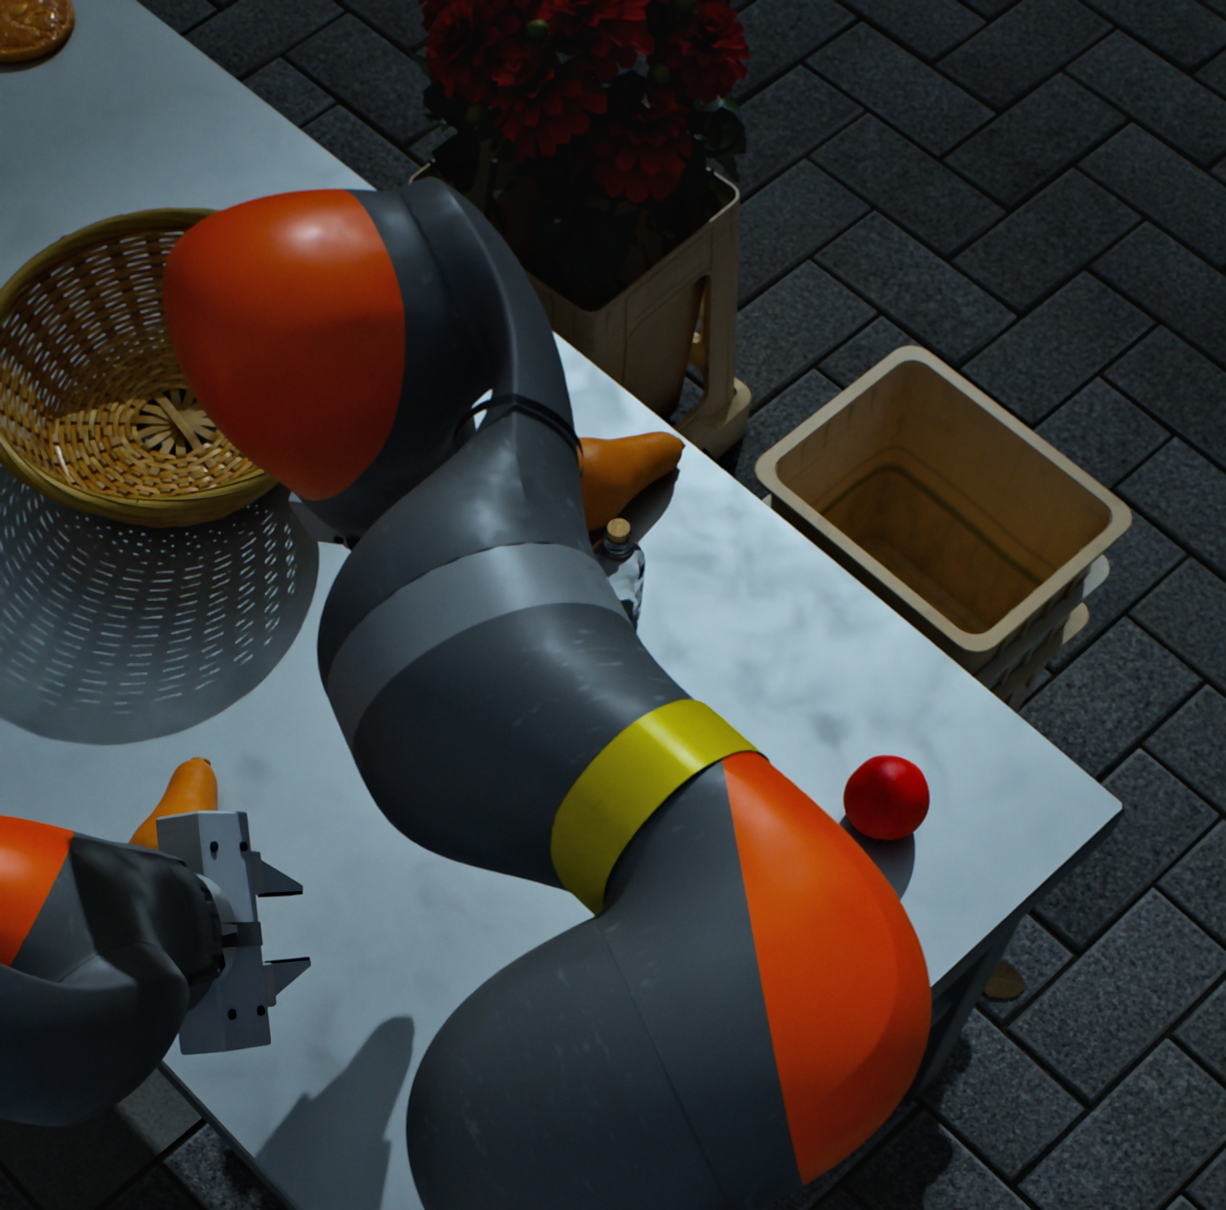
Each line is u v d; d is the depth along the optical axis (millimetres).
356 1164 1251
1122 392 2100
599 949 766
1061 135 2230
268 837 1335
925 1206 1774
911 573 1843
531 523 832
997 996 1842
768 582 1399
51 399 1450
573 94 1527
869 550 1854
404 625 816
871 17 2306
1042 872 1313
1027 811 1329
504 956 1300
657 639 1384
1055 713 1953
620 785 783
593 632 814
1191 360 2108
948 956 1292
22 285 1403
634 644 828
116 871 975
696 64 1571
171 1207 1790
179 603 1405
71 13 1614
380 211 887
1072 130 2233
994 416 1634
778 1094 743
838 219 2189
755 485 2059
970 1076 1818
